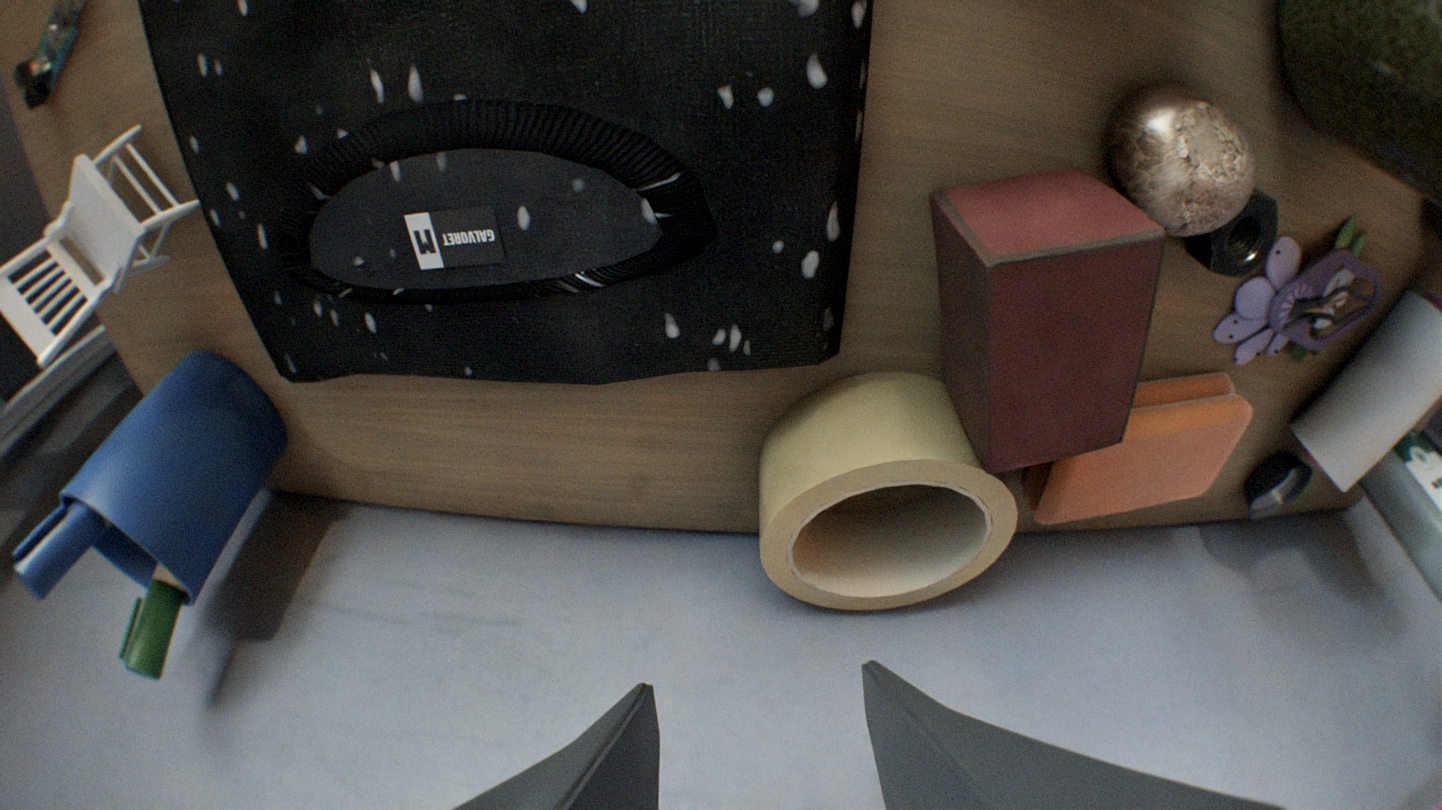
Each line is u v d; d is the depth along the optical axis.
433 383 0.199
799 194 0.135
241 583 0.205
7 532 0.165
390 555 0.237
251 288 0.143
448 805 0.156
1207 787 0.166
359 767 0.158
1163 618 0.238
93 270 0.141
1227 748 0.179
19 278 0.203
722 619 0.235
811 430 0.192
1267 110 0.123
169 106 0.098
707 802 0.173
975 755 0.052
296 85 0.102
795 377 0.201
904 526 0.247
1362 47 0.071
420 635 0.209
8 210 0.176
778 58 0.112
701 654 0.221
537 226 0.138
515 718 0.189
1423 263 0.151
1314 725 0.178
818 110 0.120
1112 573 0.261
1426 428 0.413
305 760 0.153
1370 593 0.238
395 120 0.112
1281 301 0.160
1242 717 0.190
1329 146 0.126
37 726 0.099
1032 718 0.201
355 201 0.126
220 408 0.171
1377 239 0.148
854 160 0.141
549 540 0.258
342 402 0.204
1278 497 0.255
